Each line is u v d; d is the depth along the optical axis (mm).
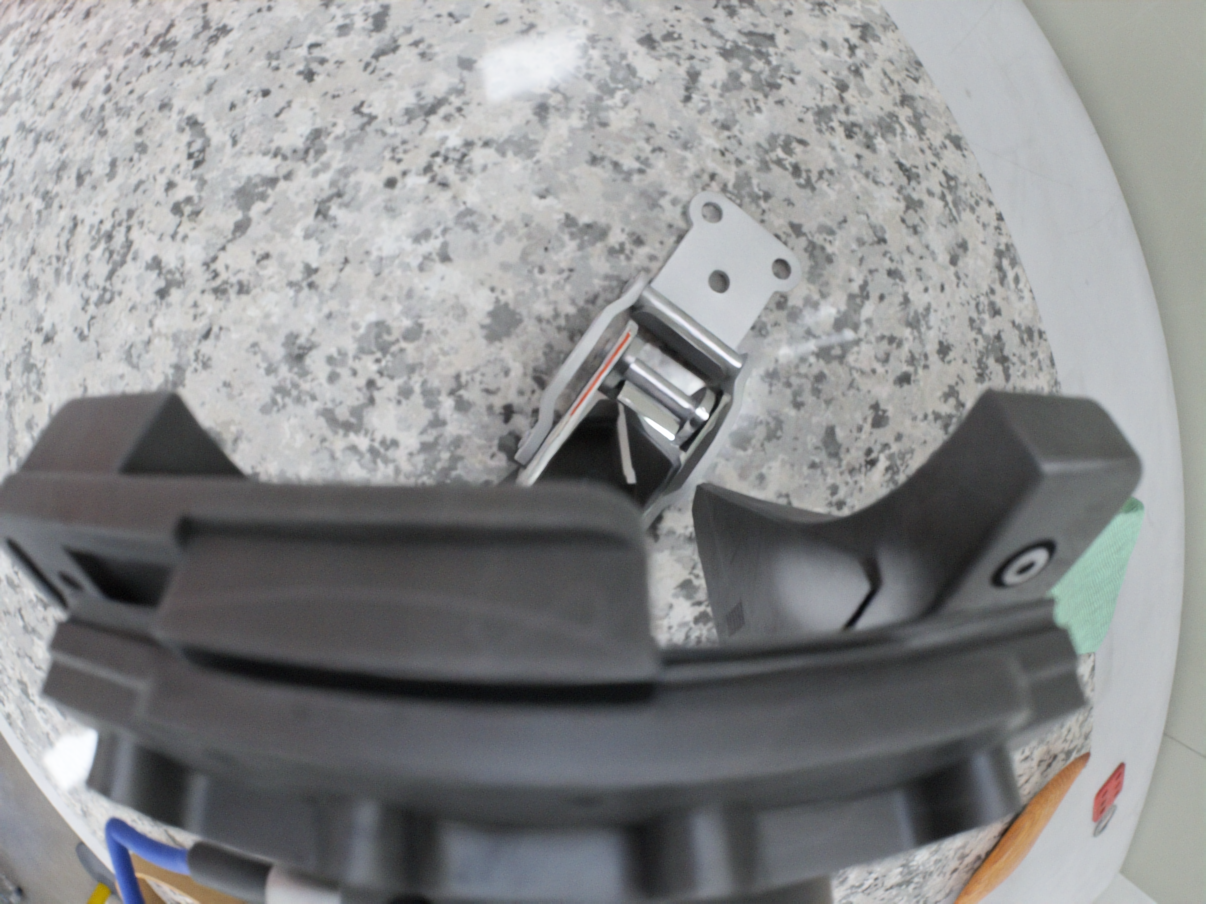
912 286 178
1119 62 145
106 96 122
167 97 129
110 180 129
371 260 151
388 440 158
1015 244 186
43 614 141
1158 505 227
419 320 156
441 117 148
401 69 144
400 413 158
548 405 145
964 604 50
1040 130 183
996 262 184
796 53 162
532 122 153
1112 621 229
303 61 137
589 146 157
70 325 133
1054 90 183
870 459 183
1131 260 202
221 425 149
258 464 153
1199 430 207
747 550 109
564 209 158
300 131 141
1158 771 290
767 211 167
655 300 154
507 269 158
